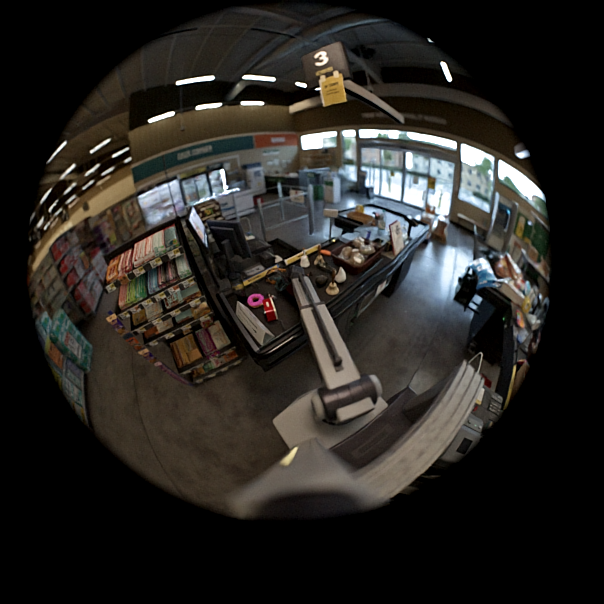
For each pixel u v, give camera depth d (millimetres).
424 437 96
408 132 3790
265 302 938
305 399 448
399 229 1351
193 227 820
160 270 897
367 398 294
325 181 5467
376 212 2290
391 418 310
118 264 682
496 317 661
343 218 2113
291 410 417
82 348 865
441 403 138
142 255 732
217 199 4600
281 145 7853
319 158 7481
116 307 653
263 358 725
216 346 1301
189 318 1027
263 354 732
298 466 71
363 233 1717
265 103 6152
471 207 3055
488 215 2507
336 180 5247
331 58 565
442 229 2970
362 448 246
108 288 568
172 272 884
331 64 614
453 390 147
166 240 830
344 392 318
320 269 1280
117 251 736
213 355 1246
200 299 962
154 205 5199
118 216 4904
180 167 5562
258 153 7416
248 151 7076
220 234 1146
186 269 912
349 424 342
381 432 277
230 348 1298
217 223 1115
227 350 1284
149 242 817
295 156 8680
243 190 4969
